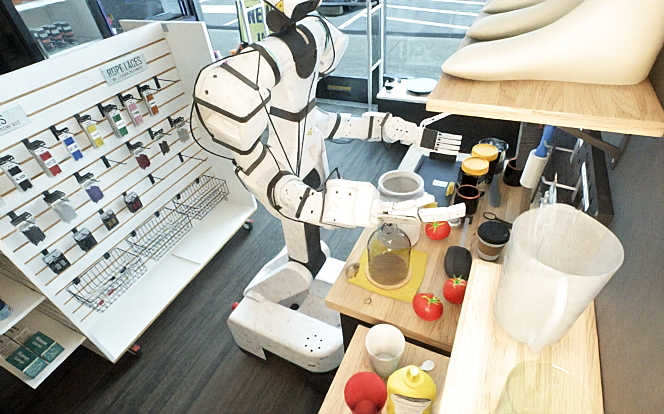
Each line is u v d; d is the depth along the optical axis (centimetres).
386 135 131.0
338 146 342.0
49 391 181.7
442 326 93.0
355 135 131.9
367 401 80.0
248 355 182.4
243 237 256.5
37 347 150.1
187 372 183.2
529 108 49.8
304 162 116.5
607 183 60.6
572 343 49.3
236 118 76.4
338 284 106.2
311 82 98.6
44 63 146.7
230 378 178.9
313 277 145.2
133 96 185.1
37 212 156.7
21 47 241.2
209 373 181.8
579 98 50.8
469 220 119.3
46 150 147.1
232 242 253.5
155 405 171.9
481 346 50.1
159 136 197.0
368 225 76.0
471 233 117.3
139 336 187.0
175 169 222.0
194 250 227.7
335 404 80.7
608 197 57.9
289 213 116.9
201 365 185.4
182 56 198.0
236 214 251.6
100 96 170.1
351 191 77.2
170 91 204.7
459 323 53.1
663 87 48.5
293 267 141.6
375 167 309.7
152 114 191.8
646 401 35.0
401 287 102.6
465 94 55.0
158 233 219.4
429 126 321.1
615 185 57.4
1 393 183.1
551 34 52.6
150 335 201.6
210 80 76.8
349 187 77.2
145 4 340.7
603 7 48.4
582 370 46.5
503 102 51.9
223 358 187.3
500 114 51.7
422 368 84.5
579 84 54.2
